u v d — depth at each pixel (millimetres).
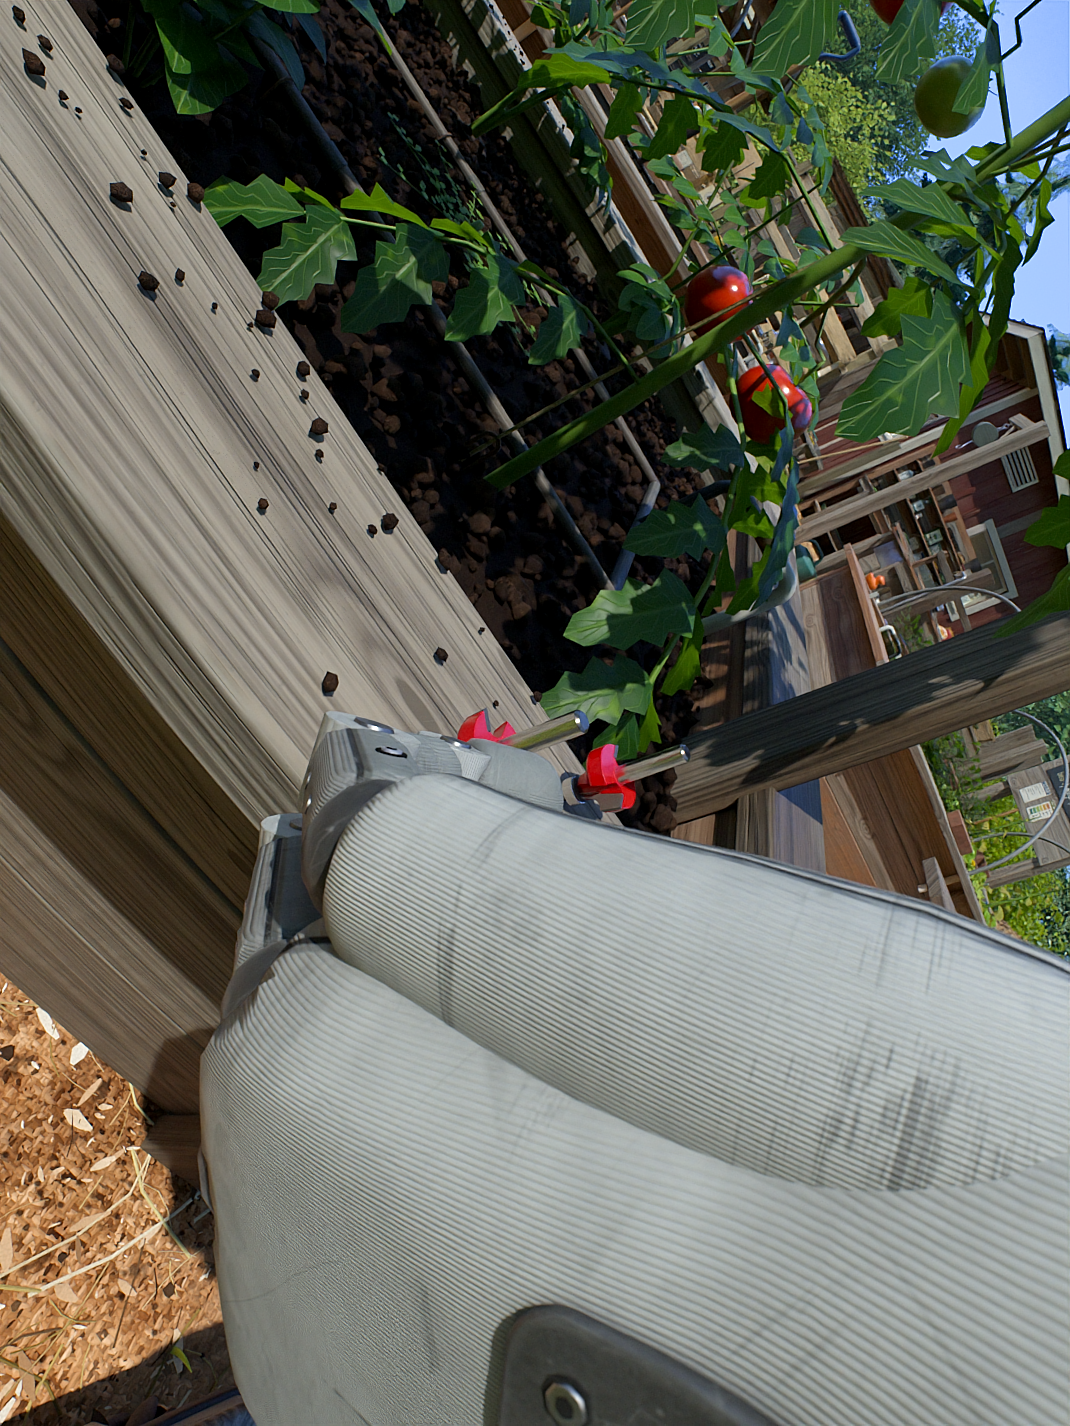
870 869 3276
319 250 364
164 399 215
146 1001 524
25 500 187
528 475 665
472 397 635
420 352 603
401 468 509
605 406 542
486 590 545
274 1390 58
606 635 428
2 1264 499
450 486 565
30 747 391
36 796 415
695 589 1035
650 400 1243
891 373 273
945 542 8496
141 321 216
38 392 176
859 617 3343
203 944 452
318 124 541
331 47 679
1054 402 7209
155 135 250
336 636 249
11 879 481
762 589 651
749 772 661
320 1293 52
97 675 346
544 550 669
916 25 273
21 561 319
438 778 65
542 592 629
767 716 709
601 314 1202
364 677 254
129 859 422
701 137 1115
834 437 9782
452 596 321
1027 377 7424
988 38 308
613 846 55
